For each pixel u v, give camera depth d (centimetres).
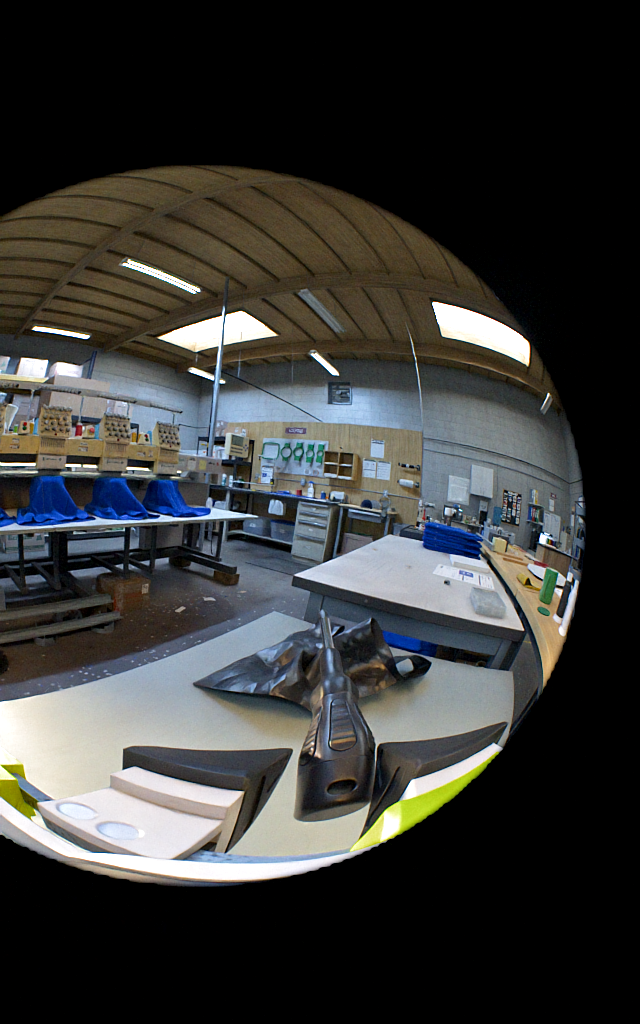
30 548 352.3
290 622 65.5
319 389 670.5
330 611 71.7
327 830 11.4
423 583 70.3
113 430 224.5
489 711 19.5
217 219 185.4
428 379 471.7
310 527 423.4
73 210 119.5
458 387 418.8
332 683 10.7
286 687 33.9
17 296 338.0
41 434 182.7
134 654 173.8
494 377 323.8
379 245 148.3
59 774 19.3
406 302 269.8
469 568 87.3
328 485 470.9
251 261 283.5
